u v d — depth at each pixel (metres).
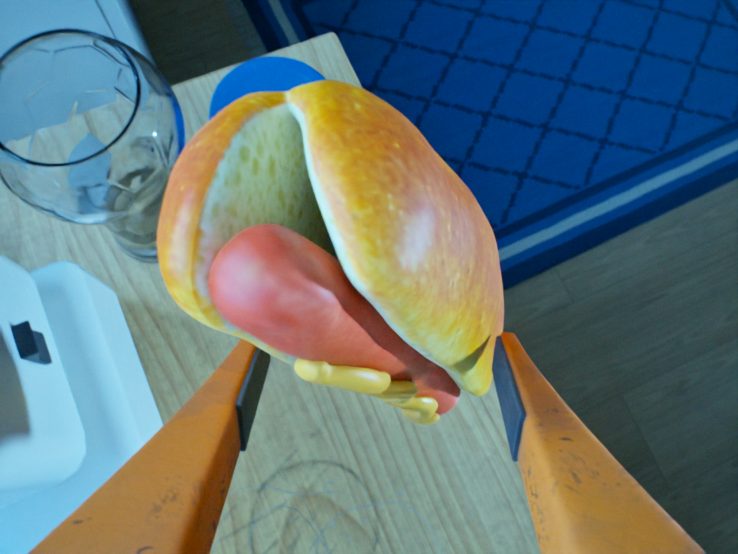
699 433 1.116
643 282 1.181
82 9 0.560
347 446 0.351
